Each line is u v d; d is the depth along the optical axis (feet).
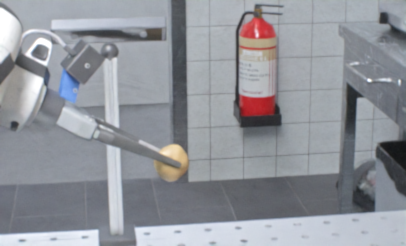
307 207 11.578
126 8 15.961
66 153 13.795
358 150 12.785
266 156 12.607
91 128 3.619
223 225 4.621
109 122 4.235
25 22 15.774
